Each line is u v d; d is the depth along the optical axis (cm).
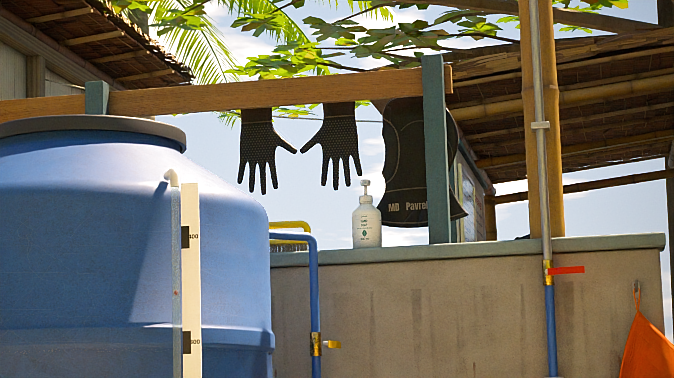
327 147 359.9
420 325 334.8
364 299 338.4
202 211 274.8
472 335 332.0
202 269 272.8
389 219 354.0
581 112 722.5
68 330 259.1
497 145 770.7
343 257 339.8
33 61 652.0
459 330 332.8
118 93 366.5
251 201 290.3
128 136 288.6
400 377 333.9
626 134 798.7
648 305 325.0
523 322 330.1
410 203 353.5
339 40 1288.7
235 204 282.8
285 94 357.4
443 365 332.3
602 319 326.6
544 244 328.0
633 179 867.8
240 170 363.7
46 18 651.1
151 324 264.0
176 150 300.1
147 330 263.1
